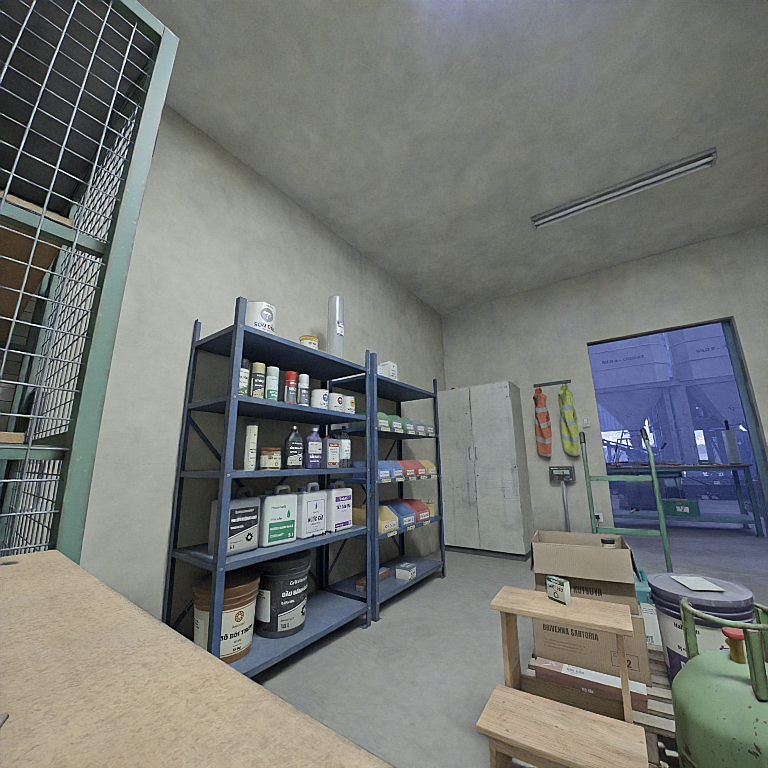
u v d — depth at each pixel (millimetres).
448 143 2131
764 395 2681
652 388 12411
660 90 1787
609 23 1497
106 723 145
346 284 2998
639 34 1535
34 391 965
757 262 2840
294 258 2513
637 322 3312
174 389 1688
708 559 2983
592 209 2709
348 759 129
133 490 1479
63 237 586
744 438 10829
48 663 189
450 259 3396
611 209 2707
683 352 12401
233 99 1832
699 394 12092
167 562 1546
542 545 1424
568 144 2134
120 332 1524
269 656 1442
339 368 2219
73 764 122
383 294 3495
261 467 1654
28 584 317
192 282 1841
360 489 2759
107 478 1407
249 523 1533
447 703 1299
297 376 2014
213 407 1651
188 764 125
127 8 691
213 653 1234
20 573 349
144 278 1639
